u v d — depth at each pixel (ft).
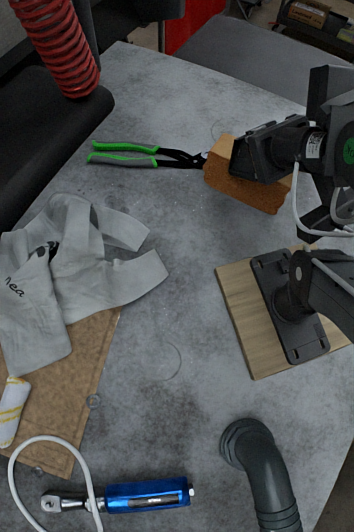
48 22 1.279
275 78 3.020
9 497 1.262
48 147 1.834
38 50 1.490
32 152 1.799
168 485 1.224
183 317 1.627
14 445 1.346
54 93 1.997
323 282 1.062
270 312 1.561
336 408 1.465
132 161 1.921
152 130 2.086
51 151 1.841
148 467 1.353
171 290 1.678
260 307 1.595
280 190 1.614
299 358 1.471
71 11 1.343
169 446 1.393
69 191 1.889
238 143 1.409
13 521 1.219
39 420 1.398
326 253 1.165
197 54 3.124
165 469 1.352
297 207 1.893
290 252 1.677
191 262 1.740
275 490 0.999
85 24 1.889
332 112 0.926
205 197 1.896
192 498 1.303
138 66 2.352
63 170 1.947
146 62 2.375
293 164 1.261
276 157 1.317
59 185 1.904
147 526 1.248
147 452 1.380
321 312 1.089
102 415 1.436
